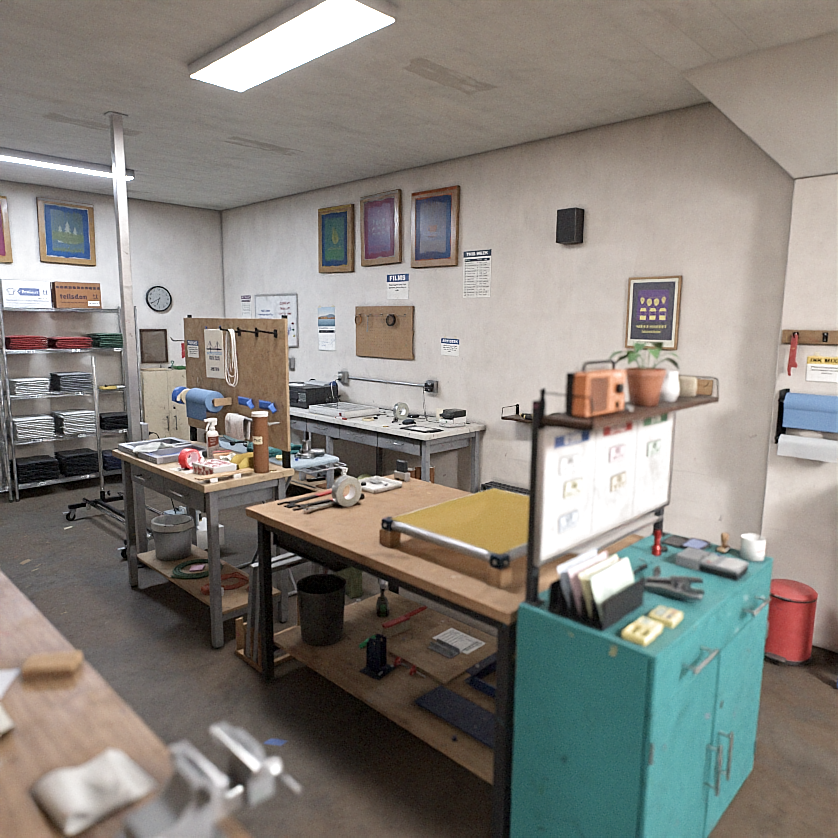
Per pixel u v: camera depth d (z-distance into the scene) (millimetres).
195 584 3668
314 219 6331
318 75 3327
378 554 2359
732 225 3653
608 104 3725
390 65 3187
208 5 2593
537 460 1804
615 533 2133
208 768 994
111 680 3045
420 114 3942
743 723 2218
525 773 1915
